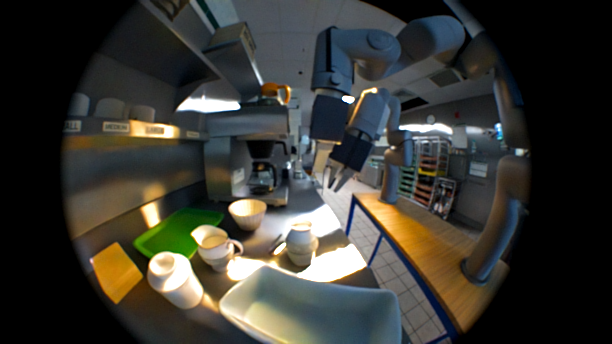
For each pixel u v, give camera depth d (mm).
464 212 935
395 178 544
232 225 423
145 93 197
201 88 566
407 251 220
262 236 381
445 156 1591
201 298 115
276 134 585
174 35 95
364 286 173
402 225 352
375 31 83
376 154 4702
